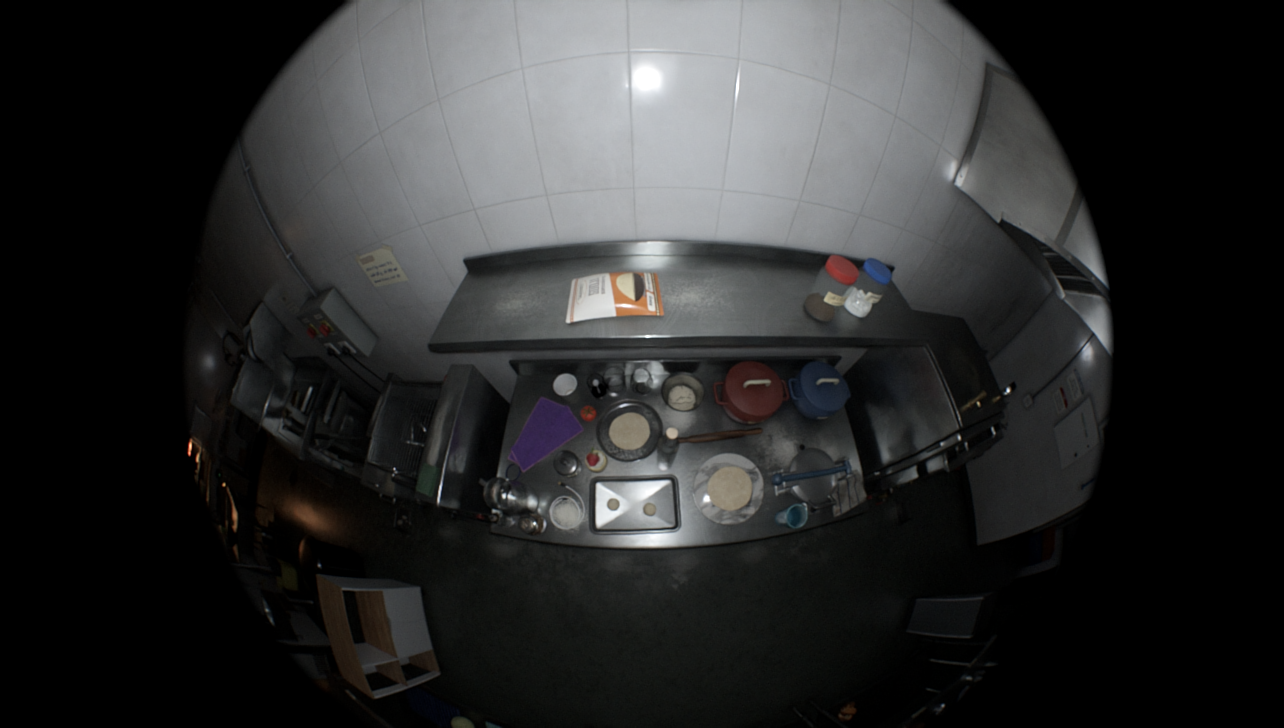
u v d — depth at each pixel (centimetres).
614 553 141.0
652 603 122.5
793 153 43.7
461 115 33.7
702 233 63.3
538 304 58.3
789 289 60.7
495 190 50.5
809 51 23.4
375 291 69.7
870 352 92.2
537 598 120.9
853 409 102.9
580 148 45.1
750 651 97.7
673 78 33.2
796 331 53.2
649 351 105.5
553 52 27.0
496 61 25.9
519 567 131.8
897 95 23.6
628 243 64.4
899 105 25.5
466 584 119.2
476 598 114.5
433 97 27.9
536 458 92.5
